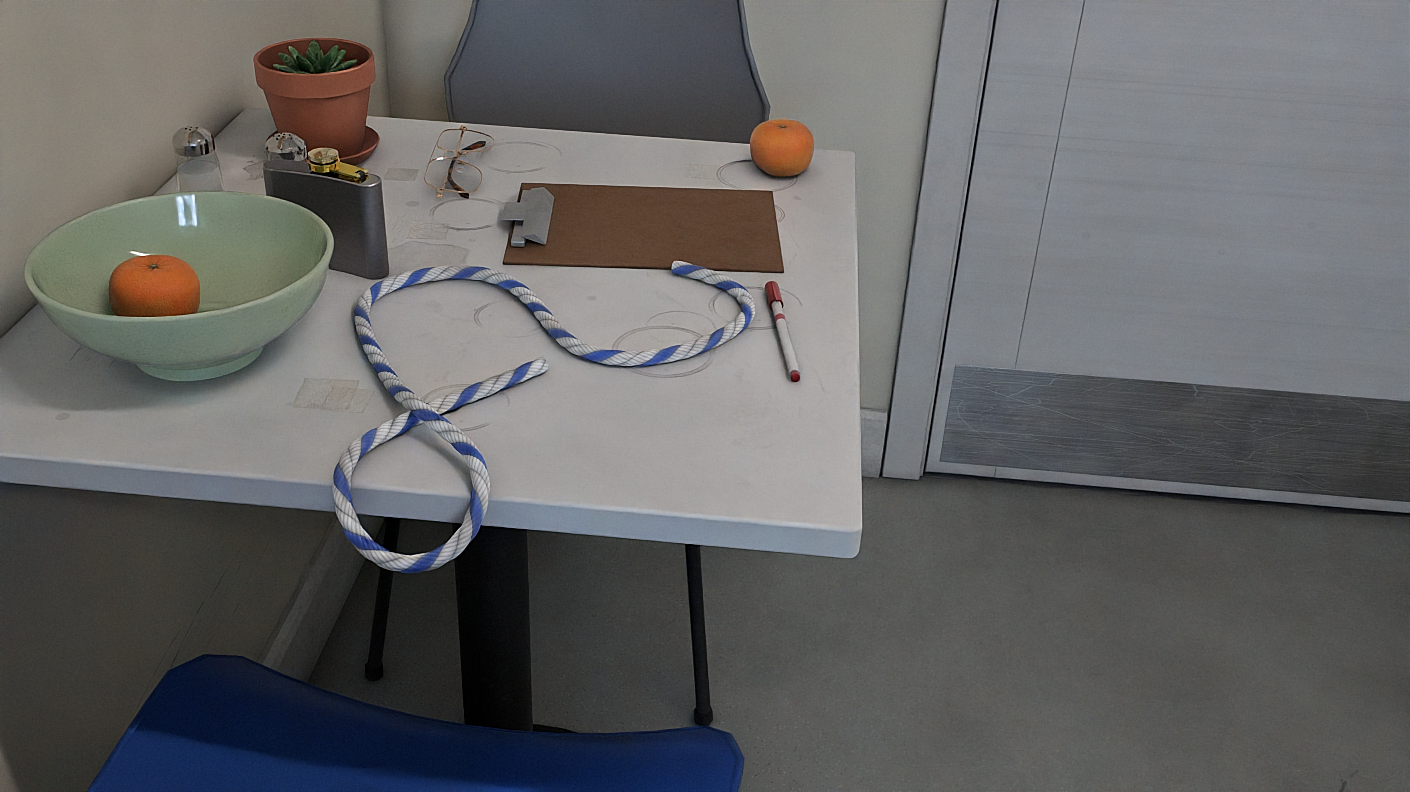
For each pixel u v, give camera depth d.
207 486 0.901
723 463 0.927
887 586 1.977
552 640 1.853
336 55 1.323
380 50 1.904
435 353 1.034
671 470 0.917
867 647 1.866
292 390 0.983
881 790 1.653
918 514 2.127
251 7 1.450
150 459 0.904
